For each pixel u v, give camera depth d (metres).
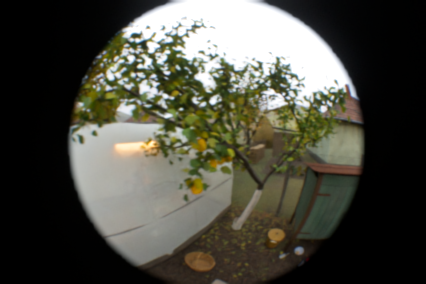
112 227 0.522
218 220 2.124
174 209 1.205
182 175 1.414
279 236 1.205
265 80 1.340
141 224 0.804
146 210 0.901
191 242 1.431
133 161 0.977
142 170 1.018
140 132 1.339
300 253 0.811
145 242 0.785
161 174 1.191
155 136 1.423
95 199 0.487
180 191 1.334
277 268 0.709
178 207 1.261
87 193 0.431
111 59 1.368
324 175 0.860
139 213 0.829
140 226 0.785
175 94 0.842
